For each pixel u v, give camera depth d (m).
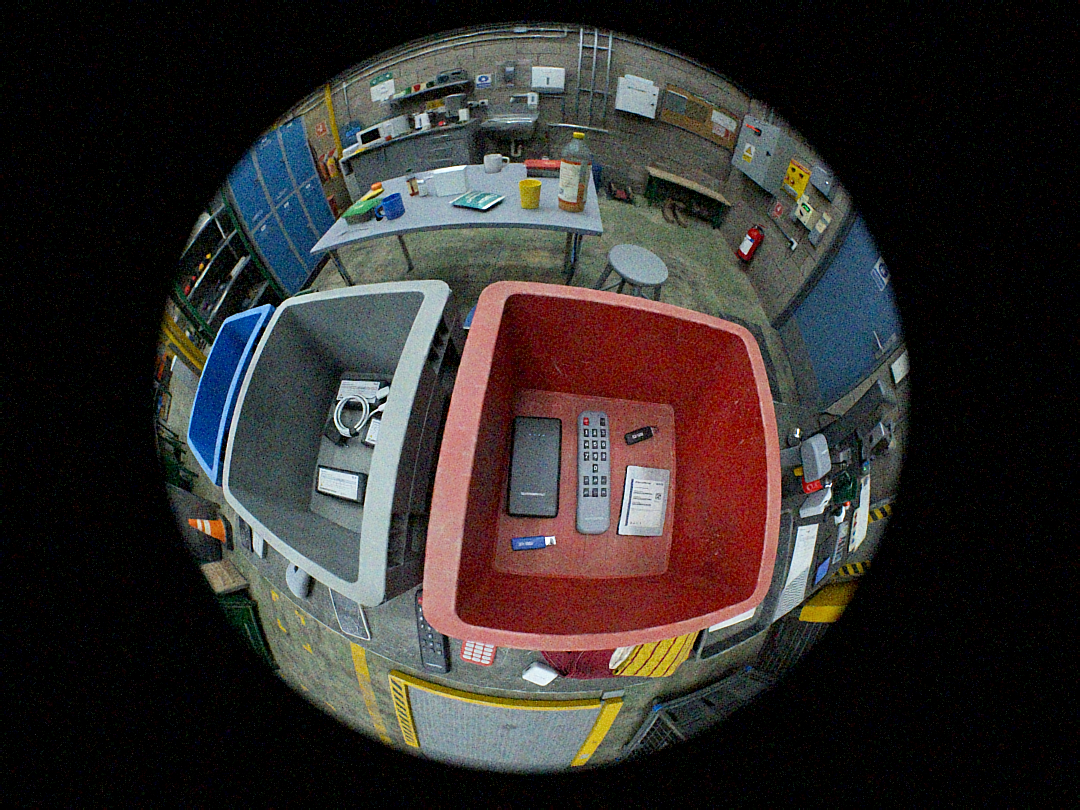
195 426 0.185
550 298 0.241
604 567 0.322
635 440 0.386
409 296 0.250
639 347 0.290
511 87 1.161
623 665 0.232
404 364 0.209
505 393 0.313
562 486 0.370
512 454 0.371
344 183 1.941
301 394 0.322
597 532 0.330
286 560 0.292
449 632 0.129
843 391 0.761
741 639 0.231
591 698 0.657
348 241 0.760
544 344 0.311
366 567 0.145
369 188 1.848
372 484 0.171
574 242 0.838
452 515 0.166
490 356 0.212
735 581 0.164
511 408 0.395
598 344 0.297
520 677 0.250
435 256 1.734
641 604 0.188
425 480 0.233
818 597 0.364
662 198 2.125
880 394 0.120
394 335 0.318
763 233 1.330
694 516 0.288
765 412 0.196
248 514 0.141
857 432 0.218
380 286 0.248
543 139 1.824
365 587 0.137
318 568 0.137
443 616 0.135
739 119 0.716
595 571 0.320
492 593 0.217
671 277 1.693
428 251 1.765
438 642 0.263
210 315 0.650
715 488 0.258
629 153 1.811
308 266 1.578
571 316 0.261
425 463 0.232
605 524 0.333
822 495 0.314
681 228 2.042
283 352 0.269
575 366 0.347
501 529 0.345
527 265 1.674
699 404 0.329
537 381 0.396
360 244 1.900
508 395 0.343
